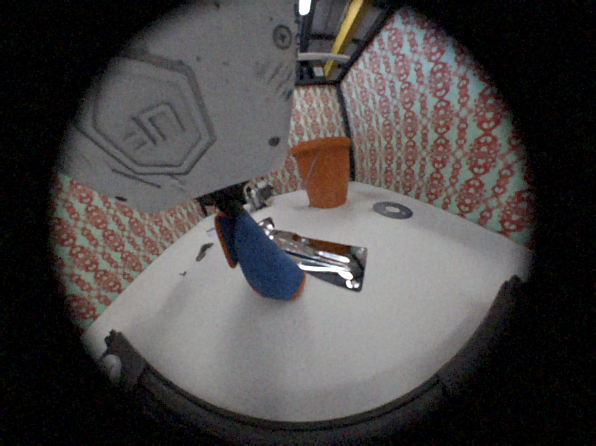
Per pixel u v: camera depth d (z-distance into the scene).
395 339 0.055
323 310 0.123
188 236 0.525
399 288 0.107
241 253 0.126
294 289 0.144
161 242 0.403
